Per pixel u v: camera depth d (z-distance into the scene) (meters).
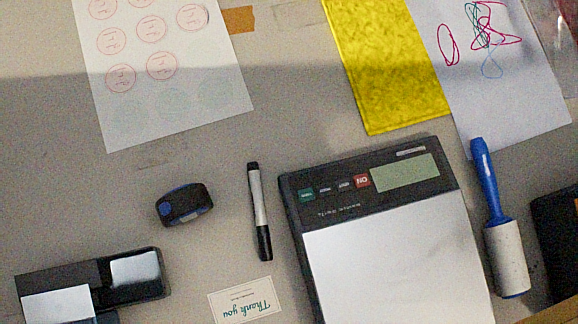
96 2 0.803
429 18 0.794
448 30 0.790
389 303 0.655
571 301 0.337
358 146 0.753
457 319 0.649
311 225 0.691
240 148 0.752
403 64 0.776
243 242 0.723
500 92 0.767
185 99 0.767
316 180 0.718
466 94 0.766
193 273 0.713
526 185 0.740
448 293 0.657
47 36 0.791
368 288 0.660
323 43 0.788
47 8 0.802
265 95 0.769
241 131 0.757
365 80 0.770
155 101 0.767
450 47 0.783
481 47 0.783
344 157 0.749
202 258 0.718
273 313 0.701
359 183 0.710
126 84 0.772
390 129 0.754
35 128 0.758
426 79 0.771
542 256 0.715
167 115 0.762
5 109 0.765
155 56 0.782
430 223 0.678
